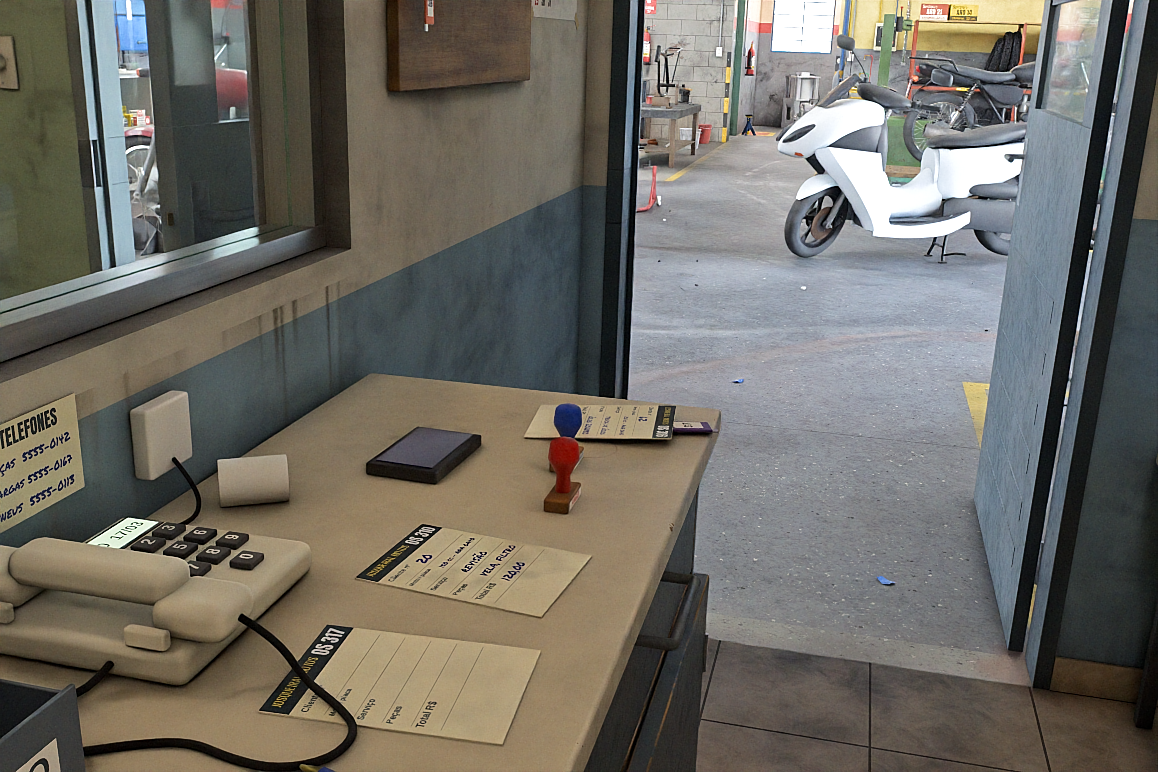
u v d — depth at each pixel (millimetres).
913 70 13781
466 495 978
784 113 18320
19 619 696
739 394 4300
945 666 2439
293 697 670
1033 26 13908
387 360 1400
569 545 887
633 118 2312
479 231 1695
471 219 1654
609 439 1126
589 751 663
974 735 2195
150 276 970
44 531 814
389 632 747
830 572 2862
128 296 931
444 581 819
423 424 1153
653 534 912
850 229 8318
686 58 15237
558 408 1035
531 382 2067
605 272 2340
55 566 689
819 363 4756
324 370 1232
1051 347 2347
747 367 4664
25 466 786
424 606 785
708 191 10224
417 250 1461
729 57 15092
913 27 14249
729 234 7932
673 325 5322
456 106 1547
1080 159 2239
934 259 7221
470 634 750
